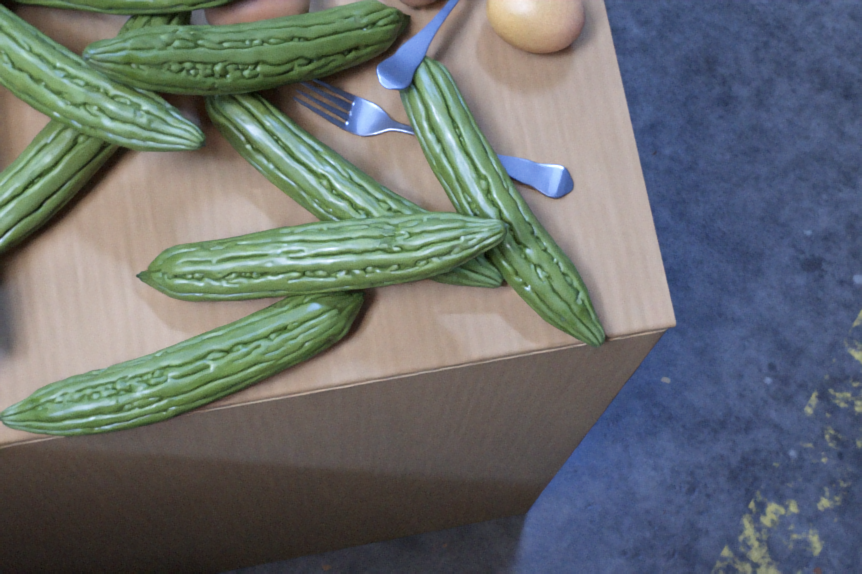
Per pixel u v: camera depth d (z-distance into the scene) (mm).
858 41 1321
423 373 604
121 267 590
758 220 1220
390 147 615
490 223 531
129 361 560
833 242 1214
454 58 627
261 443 667
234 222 599
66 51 545
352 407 636
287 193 588
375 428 687
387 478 820
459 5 633
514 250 577
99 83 528
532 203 618
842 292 1191
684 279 1188
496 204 578
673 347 1157
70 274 586
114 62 511
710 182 1236
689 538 1080
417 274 544
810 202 1232
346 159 611
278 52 554
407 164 614
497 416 719
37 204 562
